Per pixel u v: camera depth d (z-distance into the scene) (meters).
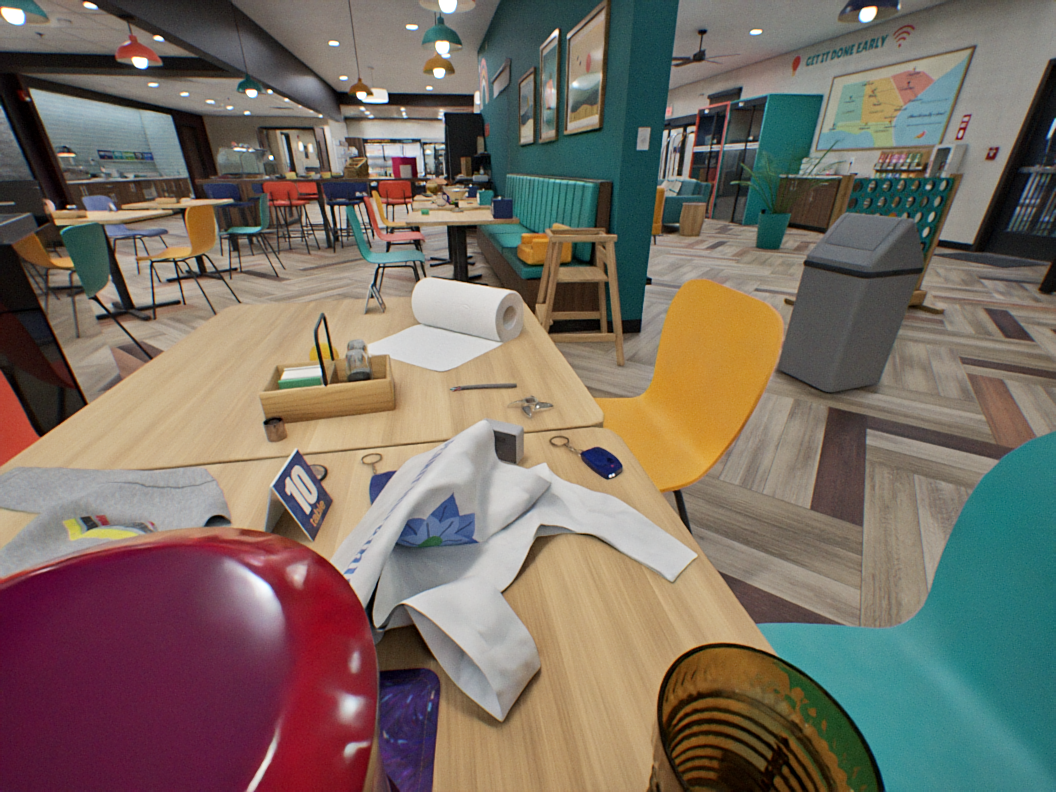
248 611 0.151
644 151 2.747
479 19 6.908
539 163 4.746
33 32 5.068
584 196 3.035
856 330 2.223
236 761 0.113
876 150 7.391
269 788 0.109
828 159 7.967
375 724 0.130
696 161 10.669
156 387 0.737
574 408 0.667
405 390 0.723
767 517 1.548
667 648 0.335
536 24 4.404
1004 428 2.063
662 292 4.300
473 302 0.895
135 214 3.488
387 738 0.282
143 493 0.472
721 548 1.424
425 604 0.293
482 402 0.685
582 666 0.323
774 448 1.925
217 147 13.554
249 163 13.865
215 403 0.686
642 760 0.272
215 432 0.611
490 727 0.288
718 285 1.063
